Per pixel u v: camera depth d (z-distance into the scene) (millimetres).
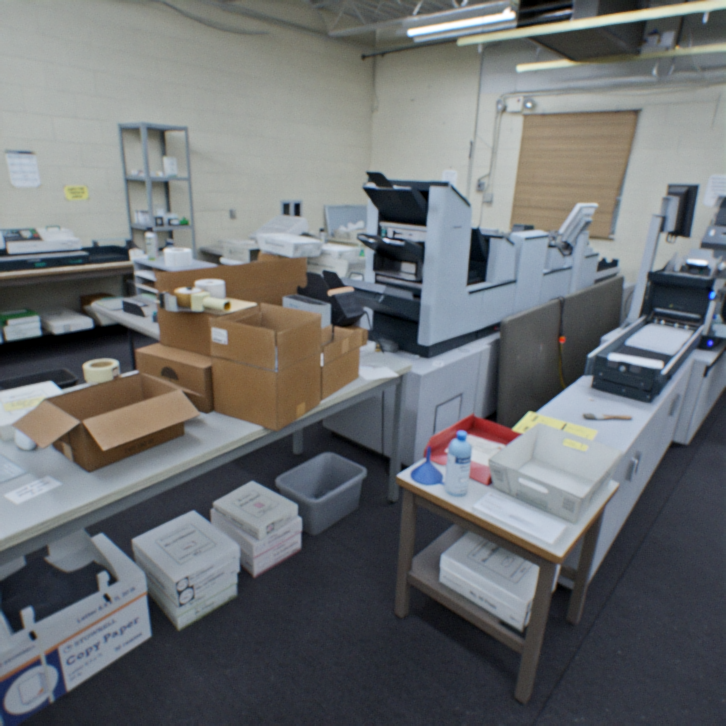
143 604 1743
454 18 4892
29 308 4709
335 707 1590
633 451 2112
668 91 4966
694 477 2953
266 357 1614
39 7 4212
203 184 5666
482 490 1663
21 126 4323
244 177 6024
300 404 1773
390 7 6159
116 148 4915
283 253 4334
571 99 5574
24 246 4056
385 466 2927
